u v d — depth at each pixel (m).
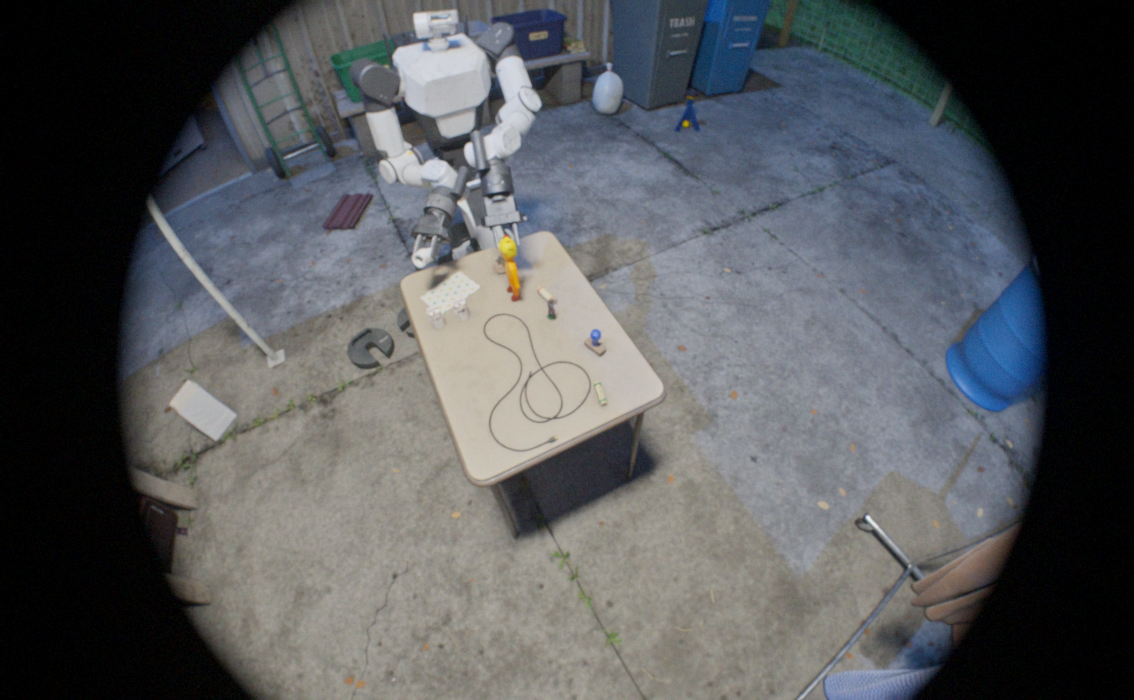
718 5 3.091
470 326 1.182
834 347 2.061
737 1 3.042
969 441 1.750
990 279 2.427
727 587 1.434
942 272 2.433
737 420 1.820
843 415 1.835
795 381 1.940
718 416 1.831
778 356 2.023
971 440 1.753
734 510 1.594
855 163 3.179
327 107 3.029
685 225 2.604
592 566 1.477
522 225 2.585
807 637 1.328
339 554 1.474
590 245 2.481
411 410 1.832
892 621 1.337
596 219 2.627
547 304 1.167
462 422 1.008
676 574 1.461
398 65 1.117
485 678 1.264
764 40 5.144
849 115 3.771
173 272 2.388
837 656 1.185
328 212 2.690
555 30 3.100
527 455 0.961
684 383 1.928
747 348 2.049
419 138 3.267
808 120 3.613
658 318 2.155
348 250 2.454
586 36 3.702
